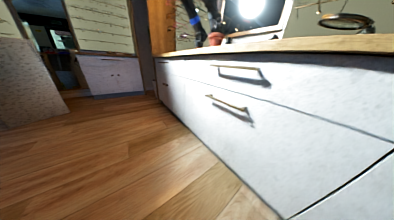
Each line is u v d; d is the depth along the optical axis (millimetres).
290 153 308
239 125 446
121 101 1562
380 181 175
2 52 638
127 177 547
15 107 765
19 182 436
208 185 551
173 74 944
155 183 536
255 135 394
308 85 241
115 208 419
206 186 546
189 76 689
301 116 267
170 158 693
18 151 587
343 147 213
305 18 395
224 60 429
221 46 392
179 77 817
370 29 174
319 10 344
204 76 561
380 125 166
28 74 786
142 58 1968
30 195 401
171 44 1330
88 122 979
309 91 242
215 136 609
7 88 704
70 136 778
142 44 1867
